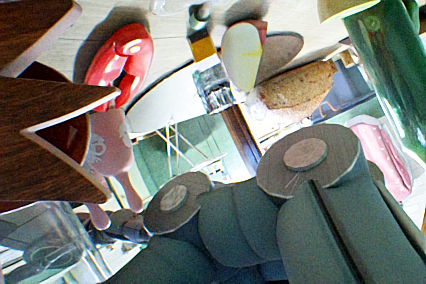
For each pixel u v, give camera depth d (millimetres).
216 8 194
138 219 435
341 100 835
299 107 606
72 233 386
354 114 2424
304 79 597
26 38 76
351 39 561
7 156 73
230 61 244
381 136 2174
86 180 80
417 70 2195
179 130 3118
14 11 75
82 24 117
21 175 74
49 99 77
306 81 599
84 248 390
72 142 95
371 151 2236
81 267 2412
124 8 125
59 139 94
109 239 401
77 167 80
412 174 2406
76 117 96
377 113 2366
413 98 2255
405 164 2309
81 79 160
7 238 356
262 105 563
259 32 241
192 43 208
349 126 2341
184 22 184
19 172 74
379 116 2367
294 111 606
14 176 74
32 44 76
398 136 2362
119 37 133
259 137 5380
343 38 560
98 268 2515
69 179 78
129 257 2818
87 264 2455
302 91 593
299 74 594
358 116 2297
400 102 2292
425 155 2336
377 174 65
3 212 88
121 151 237
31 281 2158
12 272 310
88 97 81
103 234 393
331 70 652
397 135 2363
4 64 74
